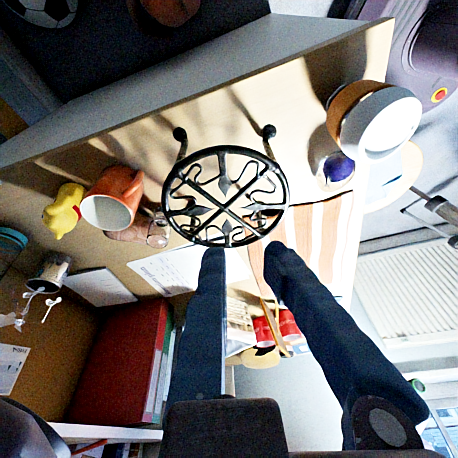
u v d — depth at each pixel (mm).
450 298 1325
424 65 724
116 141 379
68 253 571
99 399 605
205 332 116
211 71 441
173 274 663
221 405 62
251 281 720
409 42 741
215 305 133
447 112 1114
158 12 534
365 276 1549
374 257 1618
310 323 137
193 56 692
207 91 344
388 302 1400
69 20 723
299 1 806
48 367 612
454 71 633
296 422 1222
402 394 92
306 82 334
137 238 453
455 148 1256
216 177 318
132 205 373
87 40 846
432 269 1456
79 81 932
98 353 705
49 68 898
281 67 319
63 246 552
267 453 53
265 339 847
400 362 1255
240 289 751
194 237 405
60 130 519
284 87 337
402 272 1498
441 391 1250
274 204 360
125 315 763
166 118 358
